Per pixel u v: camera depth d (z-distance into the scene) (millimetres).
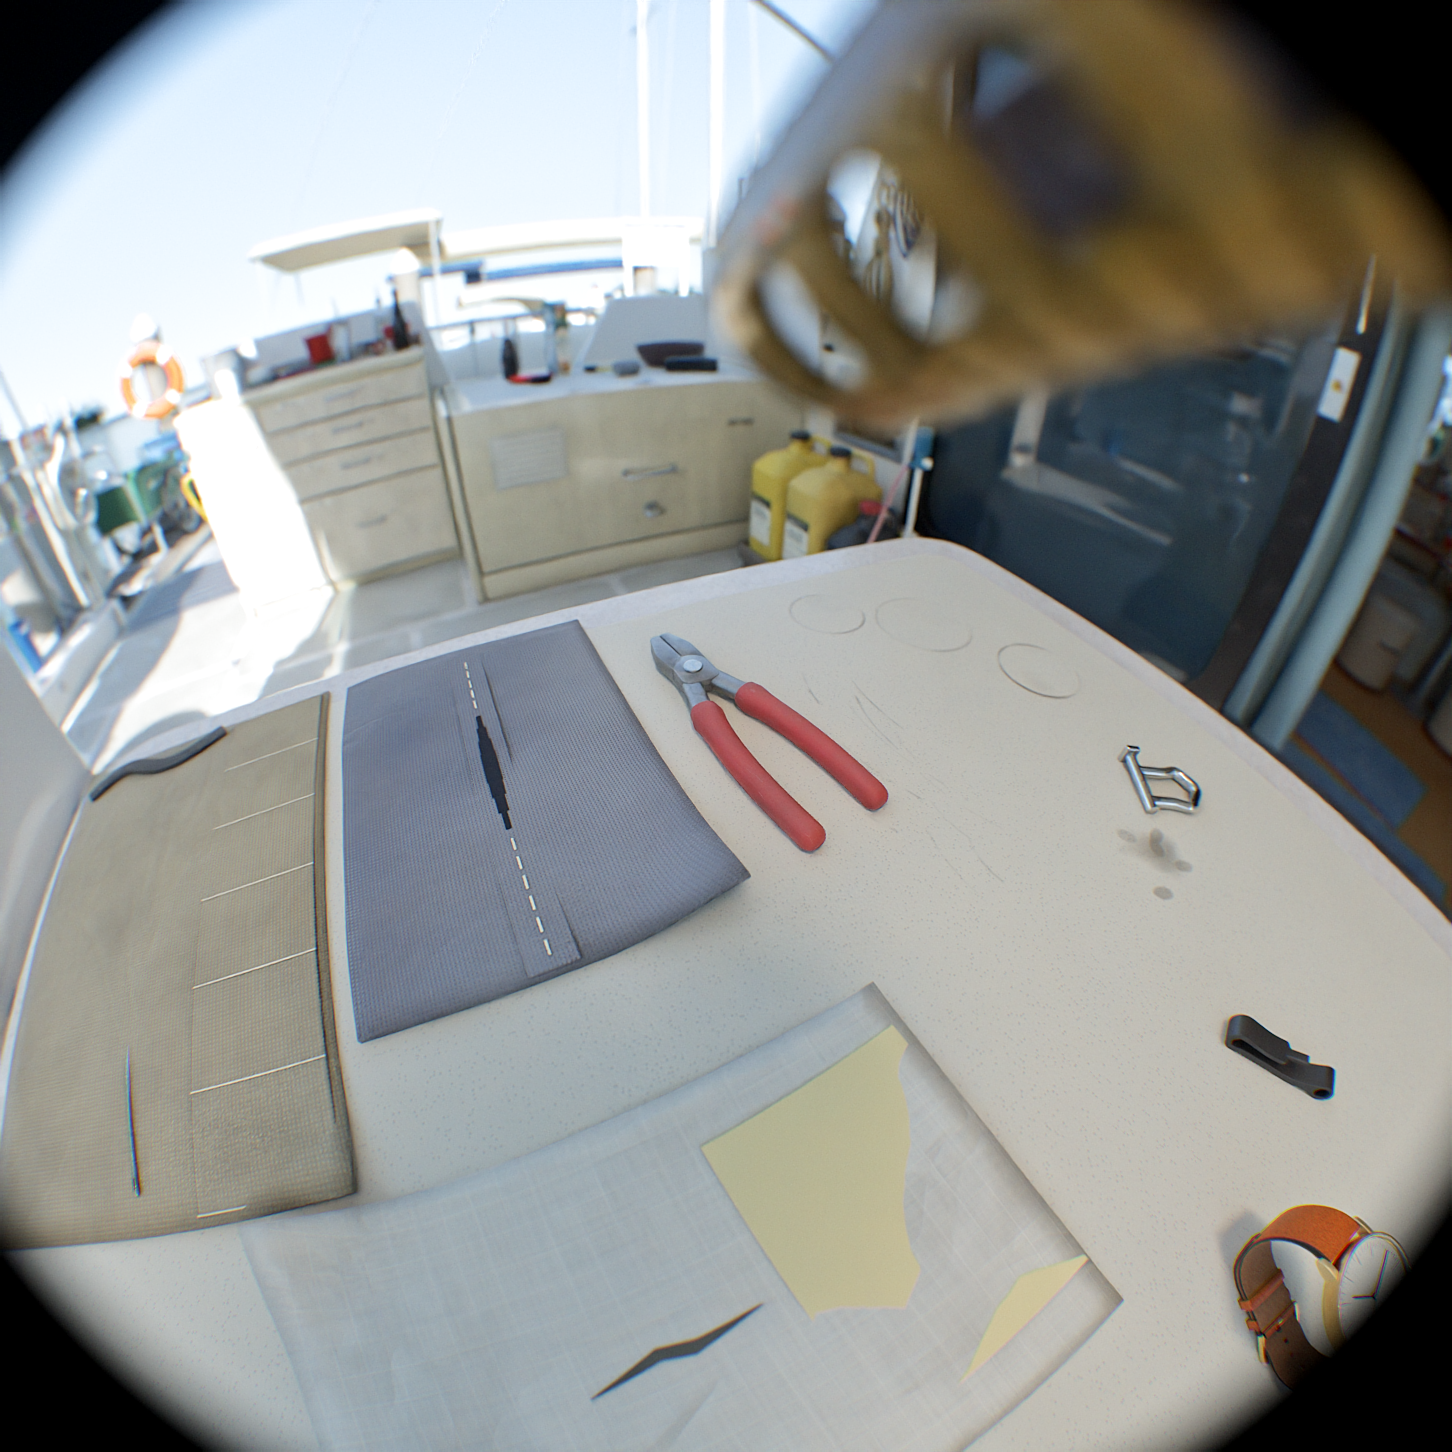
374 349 1647
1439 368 421
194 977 172
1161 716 314
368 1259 110
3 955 330
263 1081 146
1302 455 641
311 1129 137
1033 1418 73
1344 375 511
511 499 1706
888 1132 151
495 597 1883
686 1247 126
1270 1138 120
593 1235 127
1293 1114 124
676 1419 85
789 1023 184
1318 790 890
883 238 1317
